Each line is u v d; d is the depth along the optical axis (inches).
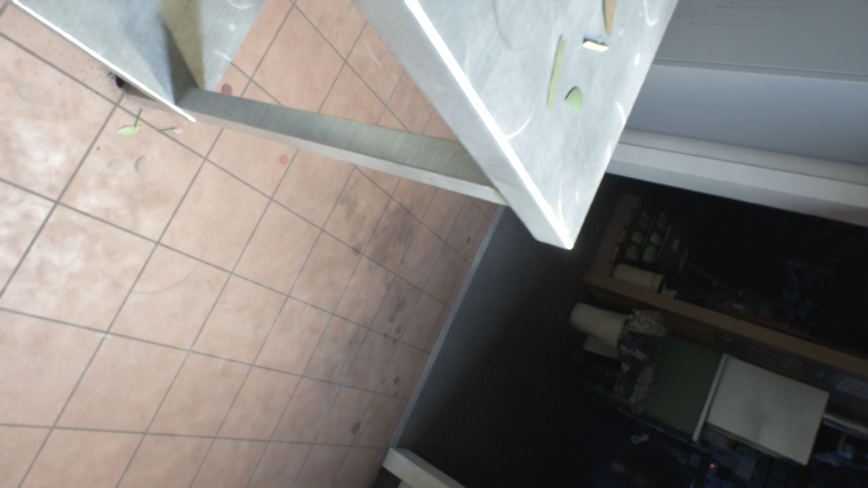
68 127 34.63
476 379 98.73
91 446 42.12
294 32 46.27
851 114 57.92
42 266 35.71
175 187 41.62
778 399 128.43
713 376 136.18
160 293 43.14
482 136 12.90
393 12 9.42
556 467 167.85
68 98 34.17
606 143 18.88
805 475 334.35
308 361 59.92
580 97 15.65
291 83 47.52
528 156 14.20
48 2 25.68
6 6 30.44
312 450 65.12
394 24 9.80
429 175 21.11
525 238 98.43
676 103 70.03
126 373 42.74
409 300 73.00
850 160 65.14
